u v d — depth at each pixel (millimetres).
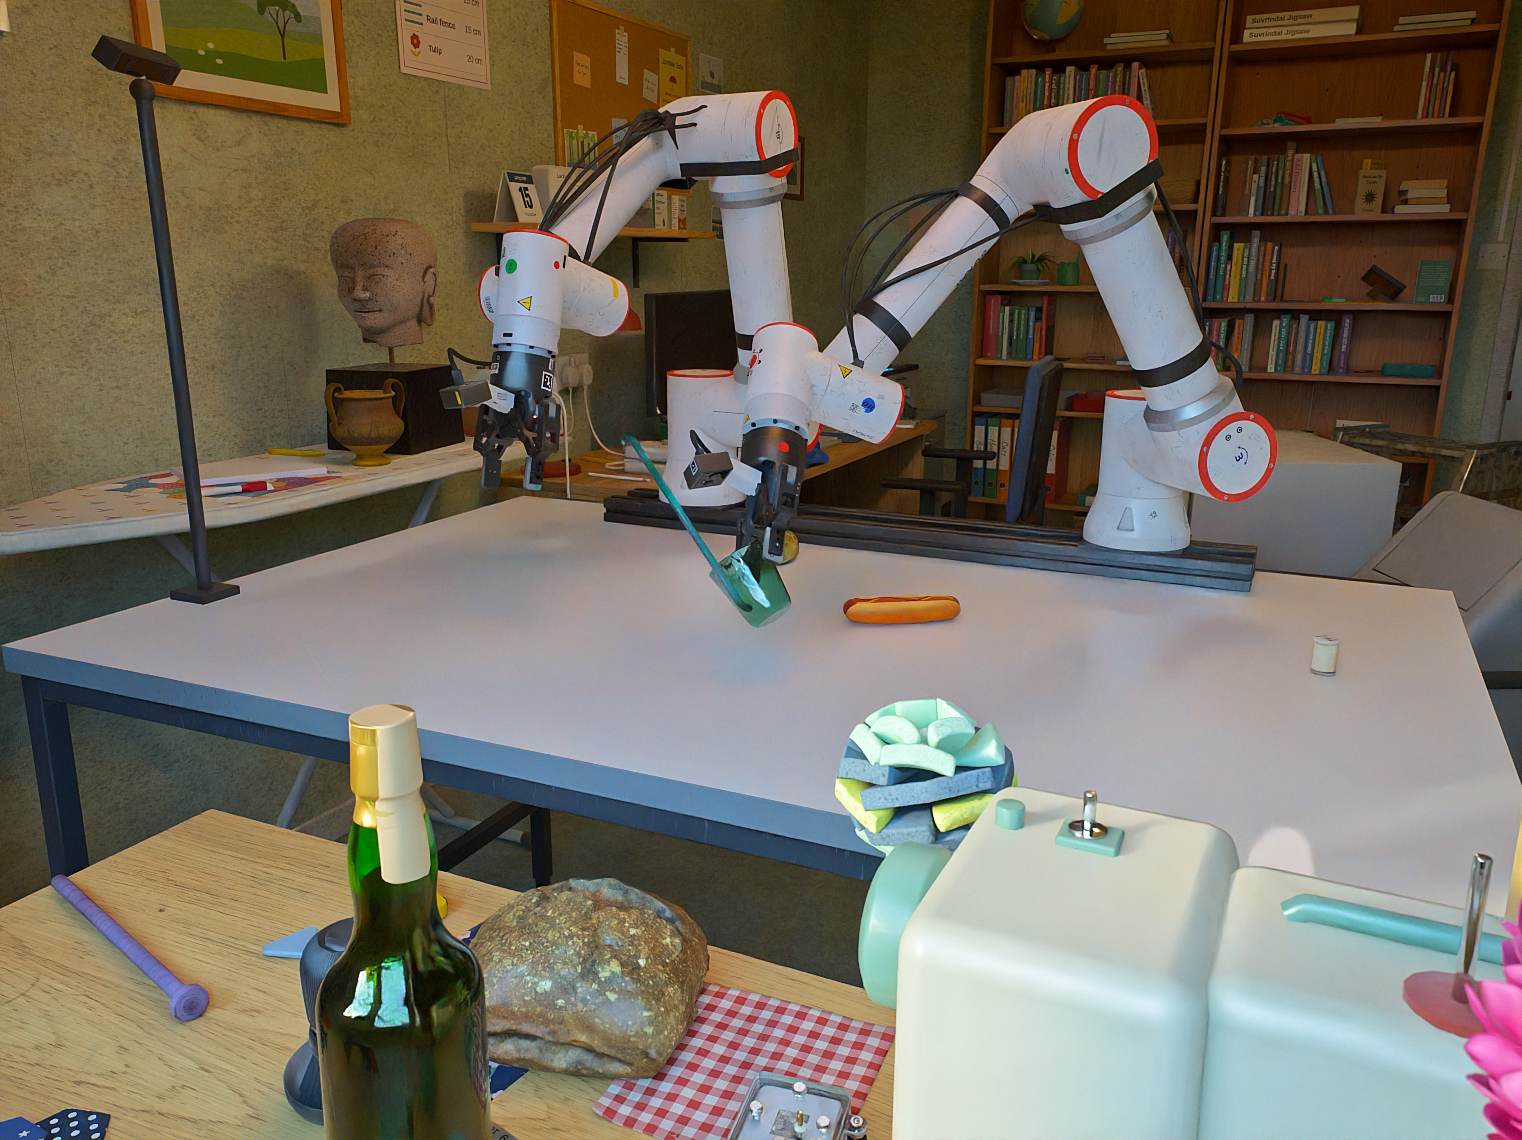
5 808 1997
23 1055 801
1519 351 5857
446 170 2747
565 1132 728
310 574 1718
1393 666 1364
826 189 4657
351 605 1569
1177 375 1507
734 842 1053
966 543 1809
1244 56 4174
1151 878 455
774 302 1821
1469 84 4025
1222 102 4090
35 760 1443
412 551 1855
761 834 1040
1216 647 1424
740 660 1365
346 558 1810
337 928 741
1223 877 466
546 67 3030
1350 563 2461
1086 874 457
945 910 431
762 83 4080
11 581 1960
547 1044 769
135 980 880
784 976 884
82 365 2024
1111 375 4715
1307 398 4435
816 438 1951
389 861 568
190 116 2153
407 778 568
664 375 3242
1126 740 1147
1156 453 1608
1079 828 482
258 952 913
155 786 2244
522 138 2976
